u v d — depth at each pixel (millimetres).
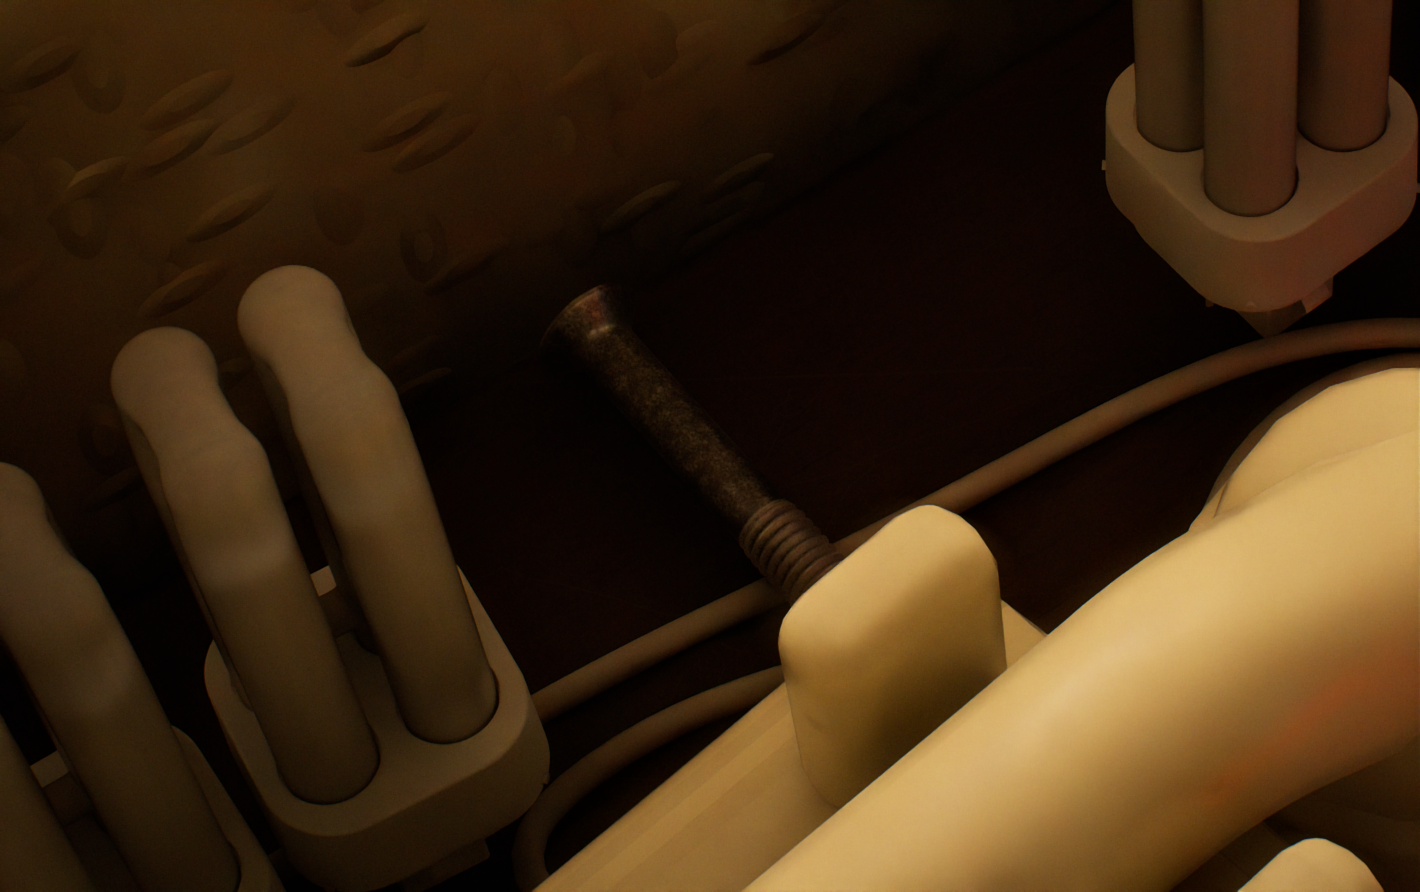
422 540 391
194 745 423
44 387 483
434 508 392
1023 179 515
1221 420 488
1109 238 508
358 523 384
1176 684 326
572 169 521
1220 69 443
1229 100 446
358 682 427
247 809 462
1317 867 315
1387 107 473
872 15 540
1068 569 475
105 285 477
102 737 375
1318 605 334
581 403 498
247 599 382
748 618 473
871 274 507
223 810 418
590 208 530
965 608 338
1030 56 530
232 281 492
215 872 405
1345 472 353
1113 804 320
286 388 377
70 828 417
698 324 504
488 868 455
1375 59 456
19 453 488
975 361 497
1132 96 476
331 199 494
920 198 514
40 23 440
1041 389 493
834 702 335
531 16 494
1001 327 500
